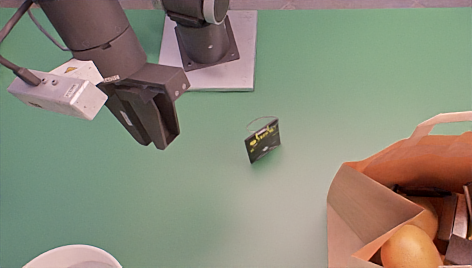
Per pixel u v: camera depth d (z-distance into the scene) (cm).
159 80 44.9
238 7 188.5
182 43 81.6
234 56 80.3
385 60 81.5
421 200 64.6
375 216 53.9
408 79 79.8
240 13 84.7
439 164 60.7
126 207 71.1
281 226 69.4
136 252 68.2
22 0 191.0
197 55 77.9
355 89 79.1
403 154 55.1
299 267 66.9
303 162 73.6
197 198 71.4
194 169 73.4
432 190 61.8
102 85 49.2
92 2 42.6
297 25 85.0
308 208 70.5
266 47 83.1
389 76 80.1
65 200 71.7
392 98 78.3
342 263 64.5
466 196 59.9
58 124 77.2
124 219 70.3
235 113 77.5
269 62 81.7
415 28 84.2
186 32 73.3
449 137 48.7
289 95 78.8
